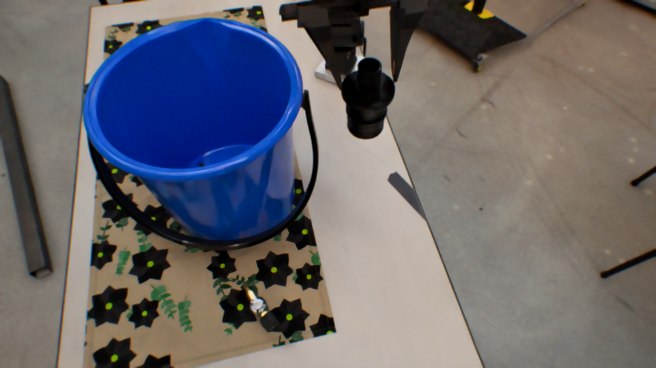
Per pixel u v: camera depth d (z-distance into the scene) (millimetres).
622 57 2016
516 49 2047
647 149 1742
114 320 660
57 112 1841
